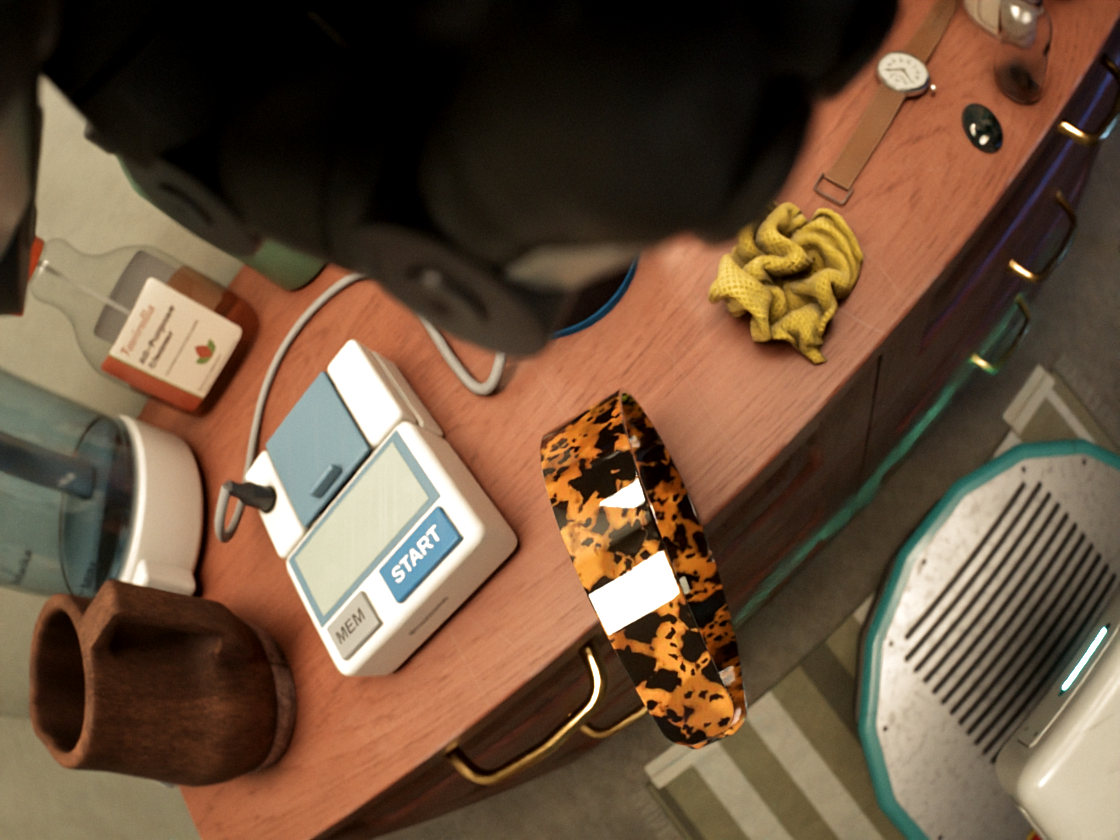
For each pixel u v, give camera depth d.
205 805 0.416
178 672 0.316
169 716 0.299
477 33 0.061
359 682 0.385
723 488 0.326
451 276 0.051
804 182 0.351
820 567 1.059
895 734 0.703
